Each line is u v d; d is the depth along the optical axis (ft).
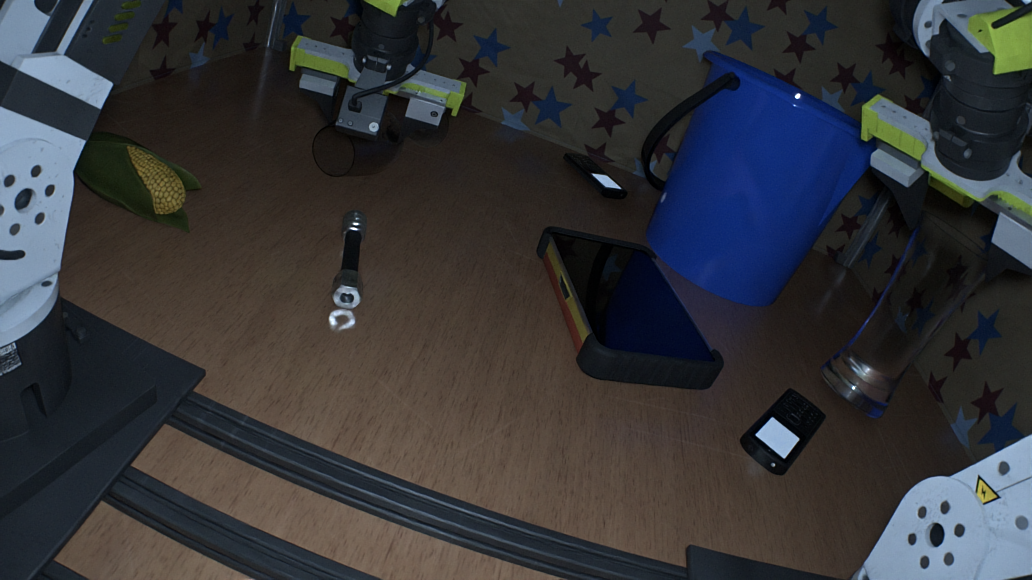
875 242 3.335
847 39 2.956
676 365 1.685
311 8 3.291
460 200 2.404
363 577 0.904
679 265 2.507
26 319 0.715
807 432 1.729
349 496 1.075
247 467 1.070
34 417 0.808
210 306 1.403
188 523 0.856
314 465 1.061
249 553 0.860
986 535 0.651
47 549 0.690
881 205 3.303
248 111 2.476
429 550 1.065
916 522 0.775
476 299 1.844
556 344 1.784
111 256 1.402
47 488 0.765
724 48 3.104
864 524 1.500
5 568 0.645
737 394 1.876
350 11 3.277
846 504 1.557
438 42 3.308
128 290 1.329
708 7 3.013
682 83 3.232
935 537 0.756
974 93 0.926
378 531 1.062
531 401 1.531
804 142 2.075
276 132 2.384
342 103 1.752
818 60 3.043
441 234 2.116
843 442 1.832
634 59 3.209
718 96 2.265
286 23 3.350
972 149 0.995
